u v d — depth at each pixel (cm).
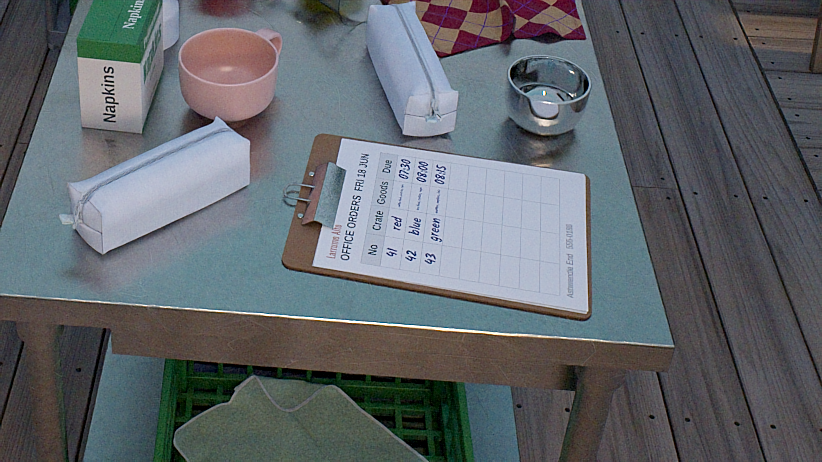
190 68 157.4
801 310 244.6
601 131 153.2
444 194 142.8
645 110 296.7
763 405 225.5
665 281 250.7
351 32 170.5
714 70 310.4
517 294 130.1
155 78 157.2
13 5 332.3
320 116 155.2
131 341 144.6
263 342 142.7
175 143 139.5
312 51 166.8
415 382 199.0
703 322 241.8
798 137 288.9
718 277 251.8
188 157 137.9
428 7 175.3
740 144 286.6
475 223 138.9
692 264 254.7
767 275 252.3
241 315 128.5
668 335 126.2
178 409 194.3
